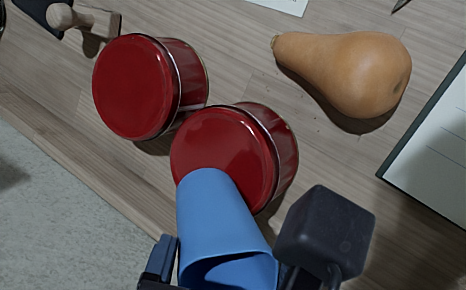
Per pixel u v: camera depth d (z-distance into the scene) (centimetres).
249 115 34.8
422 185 32.3
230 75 41.3
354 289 38.0
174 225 43.5
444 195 31.5
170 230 42.5
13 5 58.1
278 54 35.4
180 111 39.8
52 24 43.2
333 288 11.6
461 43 30.5
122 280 36.4
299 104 38.0
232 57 40.9
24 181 44.1
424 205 33.4
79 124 54.7
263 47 39.0
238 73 40.8
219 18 41.0
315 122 37.4
